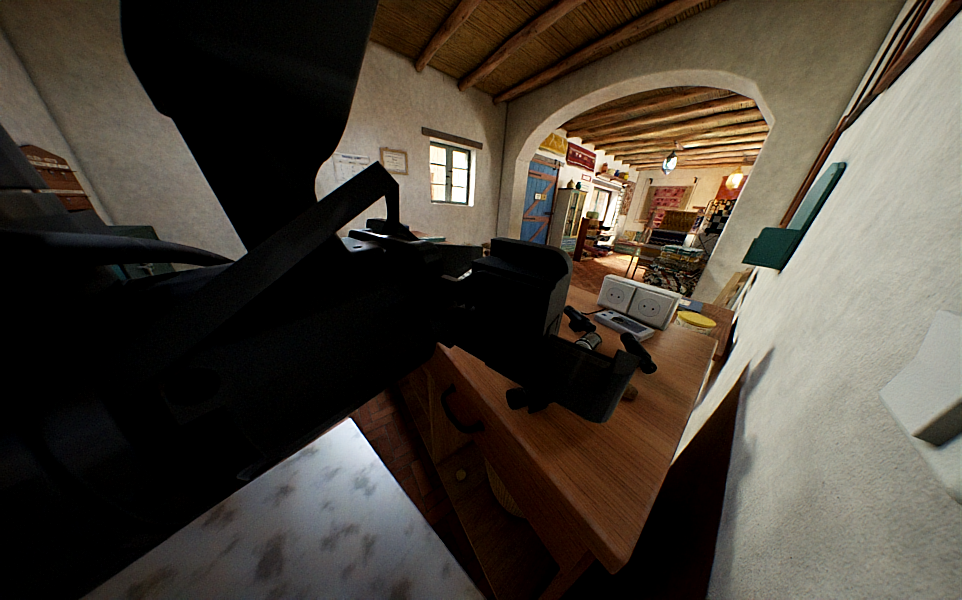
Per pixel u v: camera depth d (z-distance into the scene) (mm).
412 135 2751
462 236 3789
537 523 300
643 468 230
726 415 408
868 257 229
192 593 146
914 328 133
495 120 3351
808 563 115
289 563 165
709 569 191
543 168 4364
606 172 5780
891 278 177
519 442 257
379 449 1034
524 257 69
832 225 398
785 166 1421
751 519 180
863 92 740
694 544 241
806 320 298
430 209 3271
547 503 271
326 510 199
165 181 1726
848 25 1138
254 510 193
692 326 807
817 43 1228
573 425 277
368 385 59
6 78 1139
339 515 197
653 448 252
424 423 1085
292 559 168
